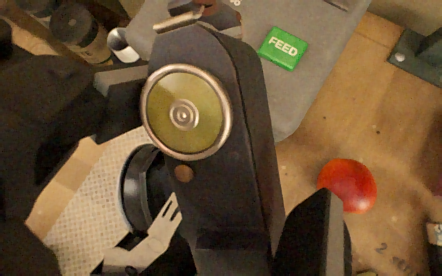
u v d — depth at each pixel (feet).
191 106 0.189
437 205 1.022
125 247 0.407
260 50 0.631
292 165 1.089
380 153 1.074
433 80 1.102
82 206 1.117
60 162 0.184
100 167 1.144
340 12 0.652
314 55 0.635
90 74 0.175
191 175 0.221
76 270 1.070
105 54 3.202
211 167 0.221
